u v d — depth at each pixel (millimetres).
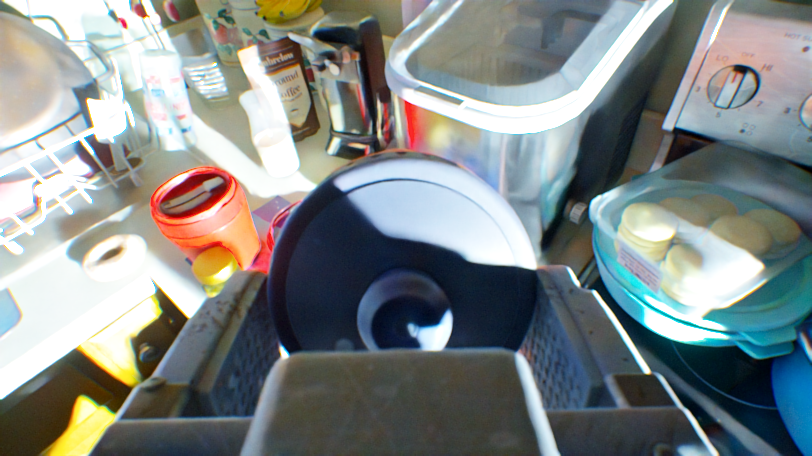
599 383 85
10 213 650
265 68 770
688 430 68
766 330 394
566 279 114
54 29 951
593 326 98
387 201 103
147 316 708
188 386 82
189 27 1134
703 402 452
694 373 474
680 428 68
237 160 843
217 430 68
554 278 115
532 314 114
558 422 69
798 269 425
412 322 91
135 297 659
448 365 51
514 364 52
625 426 69
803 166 494
